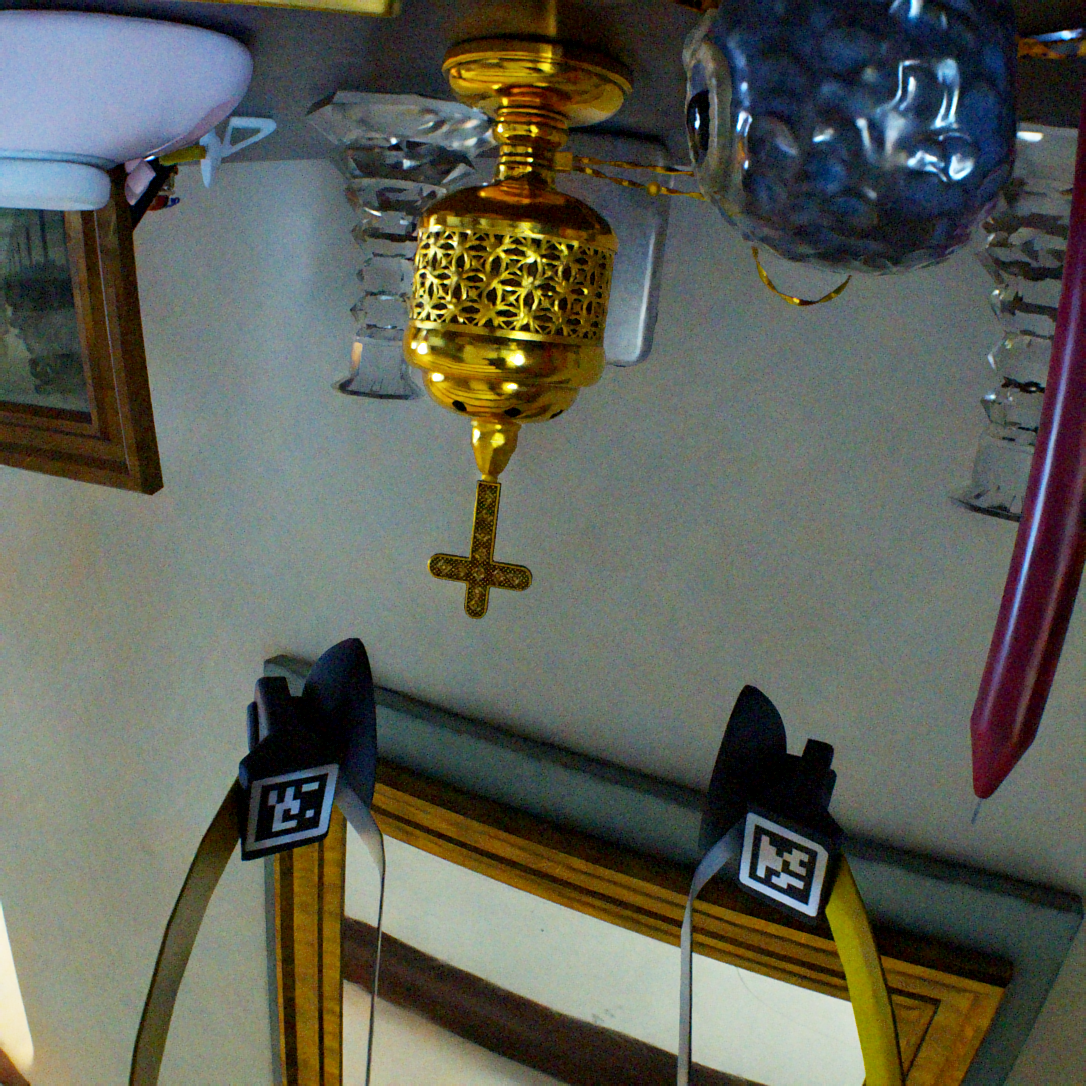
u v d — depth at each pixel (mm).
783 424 530
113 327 407
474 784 640
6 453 471
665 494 571
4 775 1013
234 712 783
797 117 145
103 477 455
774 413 532
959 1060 485
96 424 443
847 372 508
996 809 508
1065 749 484
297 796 162
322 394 676
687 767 597
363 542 683
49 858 1000
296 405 690
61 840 975
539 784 615
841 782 551
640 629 595
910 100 139
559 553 611
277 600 733
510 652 642
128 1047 1019
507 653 643
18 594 918
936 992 501
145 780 866
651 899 578
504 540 628
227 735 793
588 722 624
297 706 190
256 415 710
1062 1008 503
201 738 811
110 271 392
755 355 530
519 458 612
